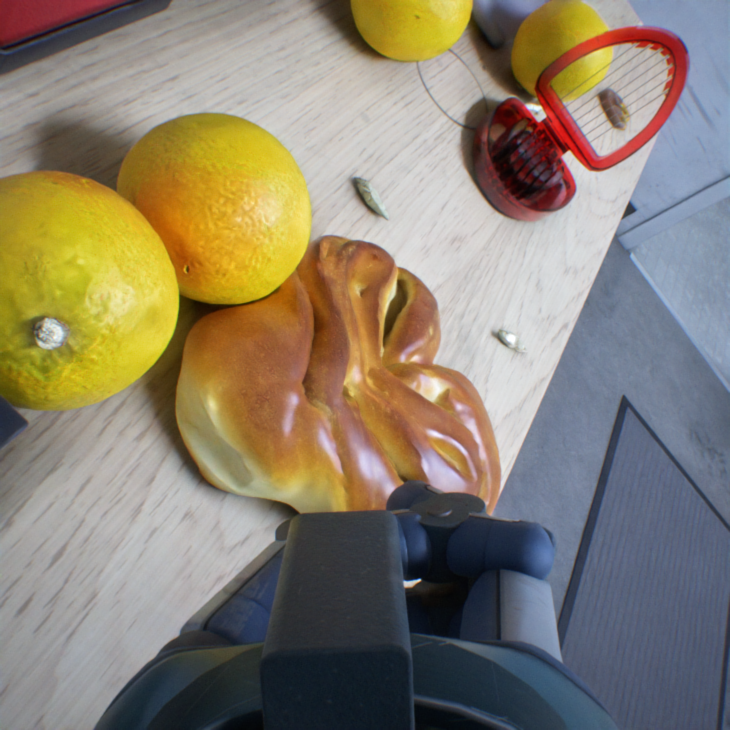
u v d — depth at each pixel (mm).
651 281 2414
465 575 156
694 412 2279
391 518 95
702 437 2254
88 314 200
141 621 247
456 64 526
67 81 305
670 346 2335
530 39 535
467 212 467
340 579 80
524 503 1583
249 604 125
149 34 344
